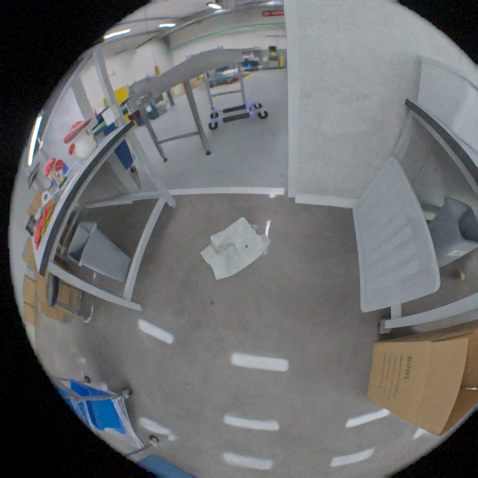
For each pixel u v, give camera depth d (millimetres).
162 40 2646
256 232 1019
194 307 817
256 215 1077
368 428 381
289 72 450
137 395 480
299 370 647
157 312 794
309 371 640
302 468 244
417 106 338
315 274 881
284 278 881
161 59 3648
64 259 909
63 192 294
